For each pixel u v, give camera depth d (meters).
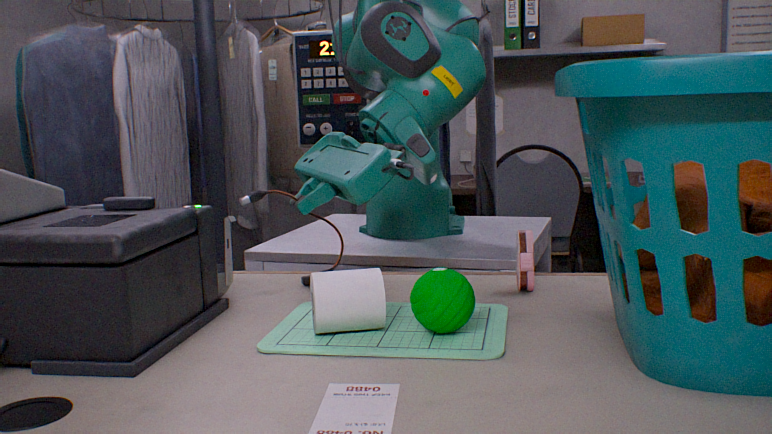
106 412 0.599
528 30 3.581
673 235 0.568
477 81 1.003
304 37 2.127
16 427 0.572
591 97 0.606
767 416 0.550
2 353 0.691
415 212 1.260
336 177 0.915
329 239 1.288
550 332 0.758
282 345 0.736
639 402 0.582
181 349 0.746
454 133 3.967
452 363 0.681
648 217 0.755
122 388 0.649
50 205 0.988
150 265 0.718
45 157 2.802
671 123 0.541
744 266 0.571
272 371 0.677
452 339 0.736
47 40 2.970
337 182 0.905
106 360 0.683
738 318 0.570
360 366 0.681
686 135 0.538
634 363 0.660
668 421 0.547
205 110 3.246
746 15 3.632
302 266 1.191
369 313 0.747
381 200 1.283
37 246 0.677
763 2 3.611
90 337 0.682
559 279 0.970
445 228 1.280
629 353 0.677
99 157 2.987
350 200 0.911
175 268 0.769
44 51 2.773
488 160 1.996
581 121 0.736
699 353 0.590
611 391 0.605
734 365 0.583
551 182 3.230
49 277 0.680
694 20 3.682
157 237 0.732
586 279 0.965
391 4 0.982
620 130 0.571
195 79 3.513
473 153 3.966
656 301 0.647
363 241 1.260
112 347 0.680
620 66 0.530
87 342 0.683
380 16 0.969
